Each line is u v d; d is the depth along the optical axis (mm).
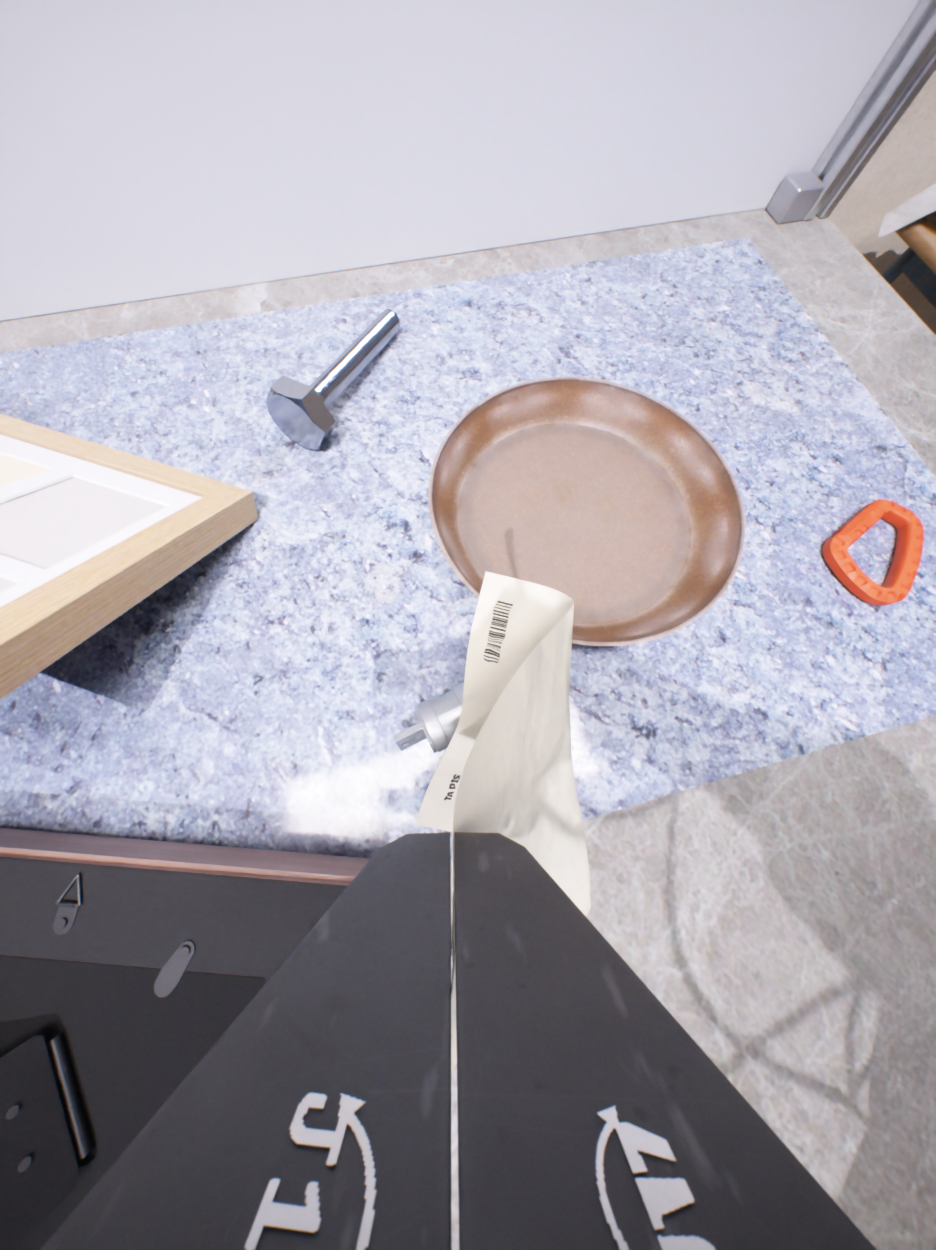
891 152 648
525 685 144
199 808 215
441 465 262
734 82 311
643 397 280
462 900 66
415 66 265
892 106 333
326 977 53
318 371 321
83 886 168
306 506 279
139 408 306
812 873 210
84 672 238
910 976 196
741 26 285
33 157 261
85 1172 140
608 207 369
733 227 394
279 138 280
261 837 211
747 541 275
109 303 343
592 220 376
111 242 308
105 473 251
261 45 243
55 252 305
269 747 226
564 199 355
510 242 376
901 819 219
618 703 237
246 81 254
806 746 230
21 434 260
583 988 51
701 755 228
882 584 265
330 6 237
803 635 252
